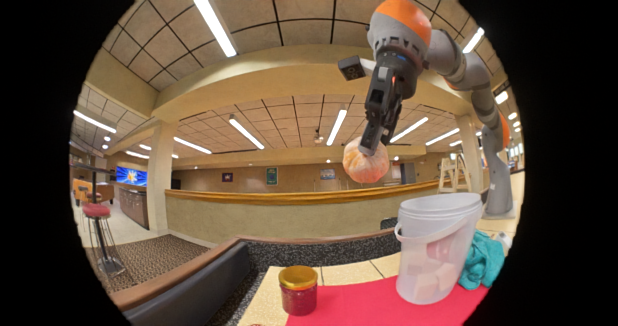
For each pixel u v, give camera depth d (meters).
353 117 3.335
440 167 6.554
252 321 0.129
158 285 0.095
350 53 1.270
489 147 0.180
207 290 0.189
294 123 3.707
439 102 1.462
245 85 1.548
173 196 1.893
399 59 0.124
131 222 1.447
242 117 3.171
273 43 1.299
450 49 0.095
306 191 7.305
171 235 1.749
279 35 1.187
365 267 0.297
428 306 0.070
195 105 1.742
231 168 7.845
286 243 0.452
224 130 3.796
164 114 1.700
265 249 0.448
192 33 0.816
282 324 0.131
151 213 1.600
